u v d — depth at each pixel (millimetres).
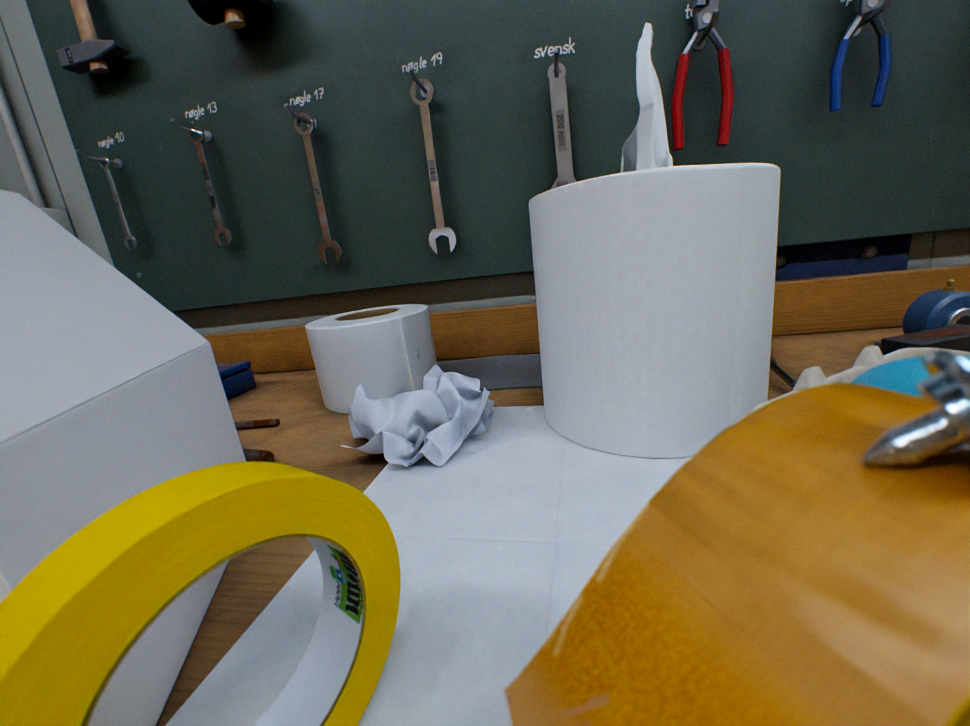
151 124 622
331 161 601
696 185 252
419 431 354
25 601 82
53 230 230
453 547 238
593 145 546
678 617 58
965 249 543
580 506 262
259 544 111
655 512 73
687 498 71
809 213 532
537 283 353
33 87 663
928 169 499
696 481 72
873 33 469
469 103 553
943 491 52
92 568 83
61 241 228
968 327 336
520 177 571
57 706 77
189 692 168
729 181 253
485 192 583
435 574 219
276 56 569
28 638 74
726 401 293
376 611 150
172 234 670
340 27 547
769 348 313
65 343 169
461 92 550
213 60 582
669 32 498
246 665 177
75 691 79
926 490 53
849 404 74
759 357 299
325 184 612
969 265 530
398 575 159
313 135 593
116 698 138
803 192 526
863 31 470
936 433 53
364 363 456
